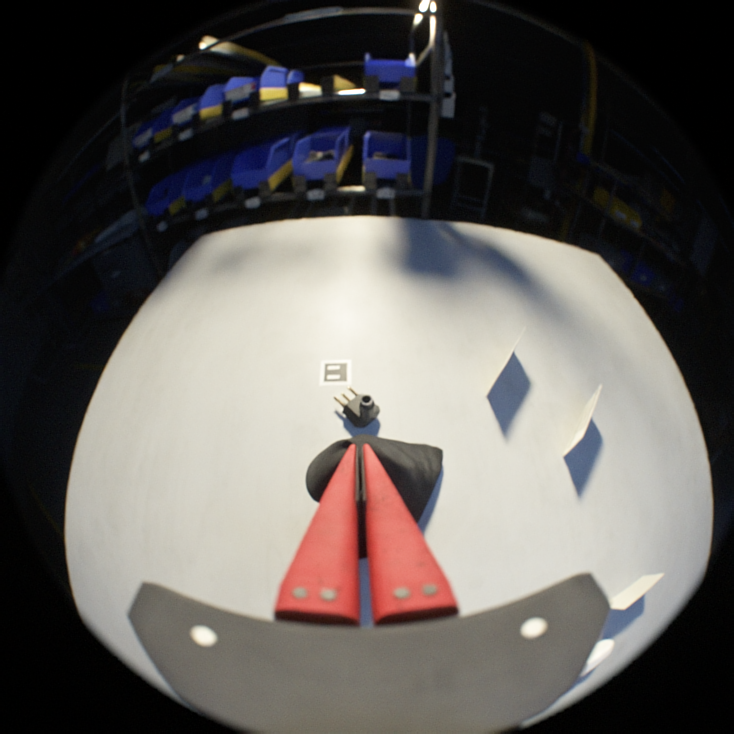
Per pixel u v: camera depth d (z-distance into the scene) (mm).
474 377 361
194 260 575
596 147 2277
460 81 4236
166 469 260
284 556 219
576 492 252
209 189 669
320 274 502
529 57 2613
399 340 399
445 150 1418
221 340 396
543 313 455
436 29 242
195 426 302
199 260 572
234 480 265
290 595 52
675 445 262
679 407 313
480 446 299
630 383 355
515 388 350
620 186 922
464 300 462
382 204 2884
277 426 311
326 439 304
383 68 396
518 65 3120
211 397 331
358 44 3290
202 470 267
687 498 185
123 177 734
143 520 210
